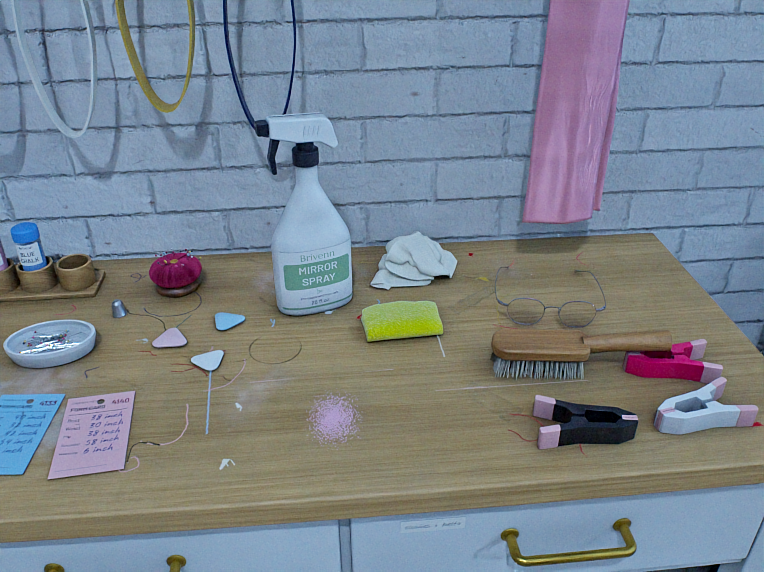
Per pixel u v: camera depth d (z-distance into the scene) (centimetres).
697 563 84.3
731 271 122.0
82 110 97.1
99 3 90.1
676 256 119.2
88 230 106.6
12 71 93.4
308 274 91.7
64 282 99.0
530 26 96.8
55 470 71.2
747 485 76.3
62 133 98.5
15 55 92.4
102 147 100.1
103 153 100.6
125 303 98.1
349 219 109.8
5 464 71.9
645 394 81.0
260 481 70.2
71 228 106.2
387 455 73.1
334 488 69.4
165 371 85.2
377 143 103.7
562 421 76.9
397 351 88.4
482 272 104.8
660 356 85.1
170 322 94.1
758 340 131.0
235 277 103.9
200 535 72.1
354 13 93.8
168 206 105.8
